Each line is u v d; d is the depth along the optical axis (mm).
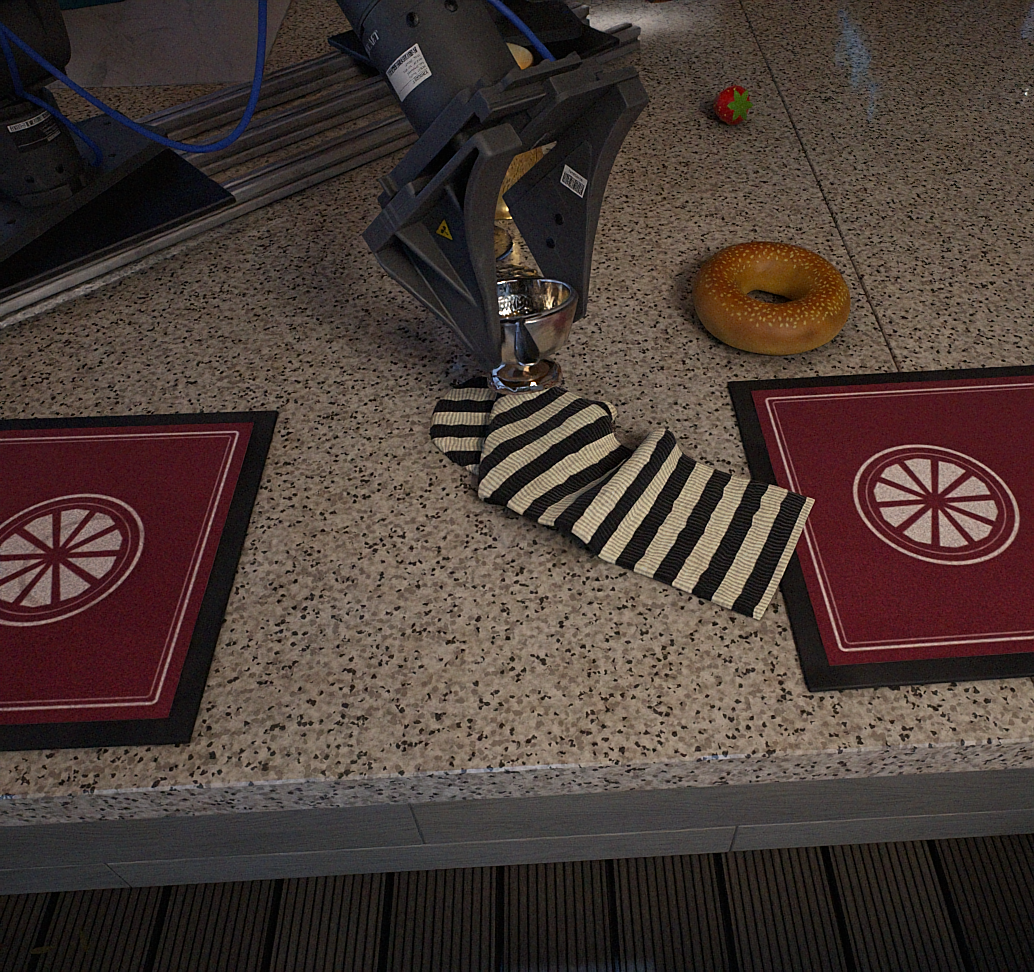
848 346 592
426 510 501
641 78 856
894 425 537
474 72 397
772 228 685
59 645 439
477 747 407
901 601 453
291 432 542
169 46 906
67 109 821
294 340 600
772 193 718
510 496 488
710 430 541
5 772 401
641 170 743
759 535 480
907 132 783
